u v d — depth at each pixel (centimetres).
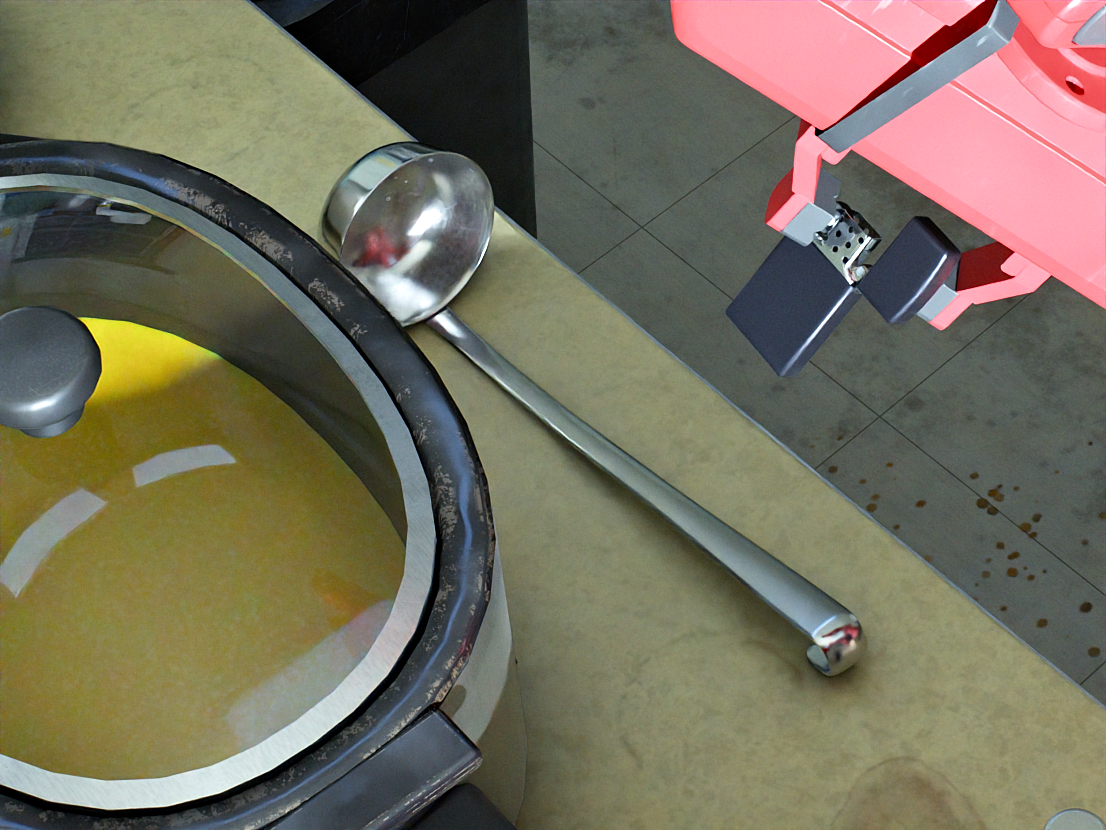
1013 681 101.7
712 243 237.8
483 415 112.0
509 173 180.0
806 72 73.2
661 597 105.3
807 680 102.3
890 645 103.2
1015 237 75.5
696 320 231.8
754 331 80.3
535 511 108.5
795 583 102.6
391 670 82.7
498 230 119.1
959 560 213.2
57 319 85.0
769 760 99.9
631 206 241.2
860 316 231.2
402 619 83.7
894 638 103.4
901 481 218.9
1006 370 226.3
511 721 90.7
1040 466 219.2
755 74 73.5
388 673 82.5
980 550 213.8
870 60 72.5
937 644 103.1
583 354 114.0
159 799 79.4
